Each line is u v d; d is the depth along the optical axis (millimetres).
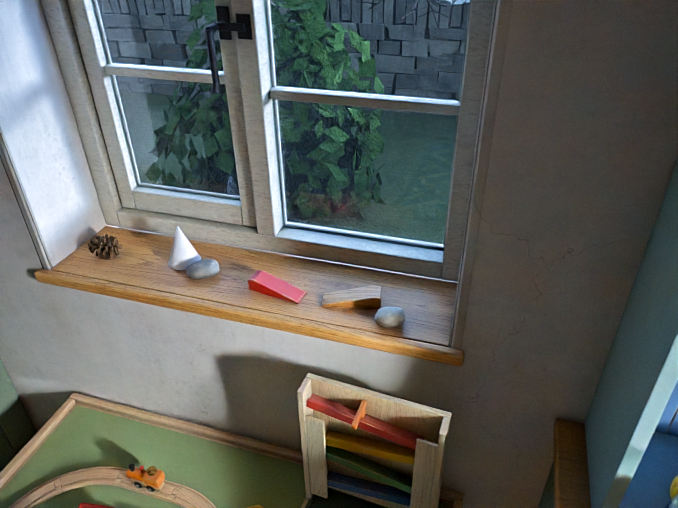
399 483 1071
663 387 671
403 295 1143
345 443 1066
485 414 1085
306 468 1145
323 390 1053
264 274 1165
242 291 1162
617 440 790
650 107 703
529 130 764
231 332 1179
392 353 1071
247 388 1268
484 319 961
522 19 692
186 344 1247
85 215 1325
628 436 743
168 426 1406
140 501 1240
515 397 1037
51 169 1203
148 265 1248
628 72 689
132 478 1245
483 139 791
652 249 767
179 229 1211
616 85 701
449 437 1153
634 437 728
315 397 1061
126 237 1349
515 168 799
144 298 1165
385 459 1098
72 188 1271
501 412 1069
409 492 1074
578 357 945
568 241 836
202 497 1236
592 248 830
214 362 1252
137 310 1233
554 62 708
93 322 1305
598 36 678
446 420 961
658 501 859
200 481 1280
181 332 1229
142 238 1344
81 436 1390
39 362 1475
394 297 1138
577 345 933
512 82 736
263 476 1288
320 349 1125
